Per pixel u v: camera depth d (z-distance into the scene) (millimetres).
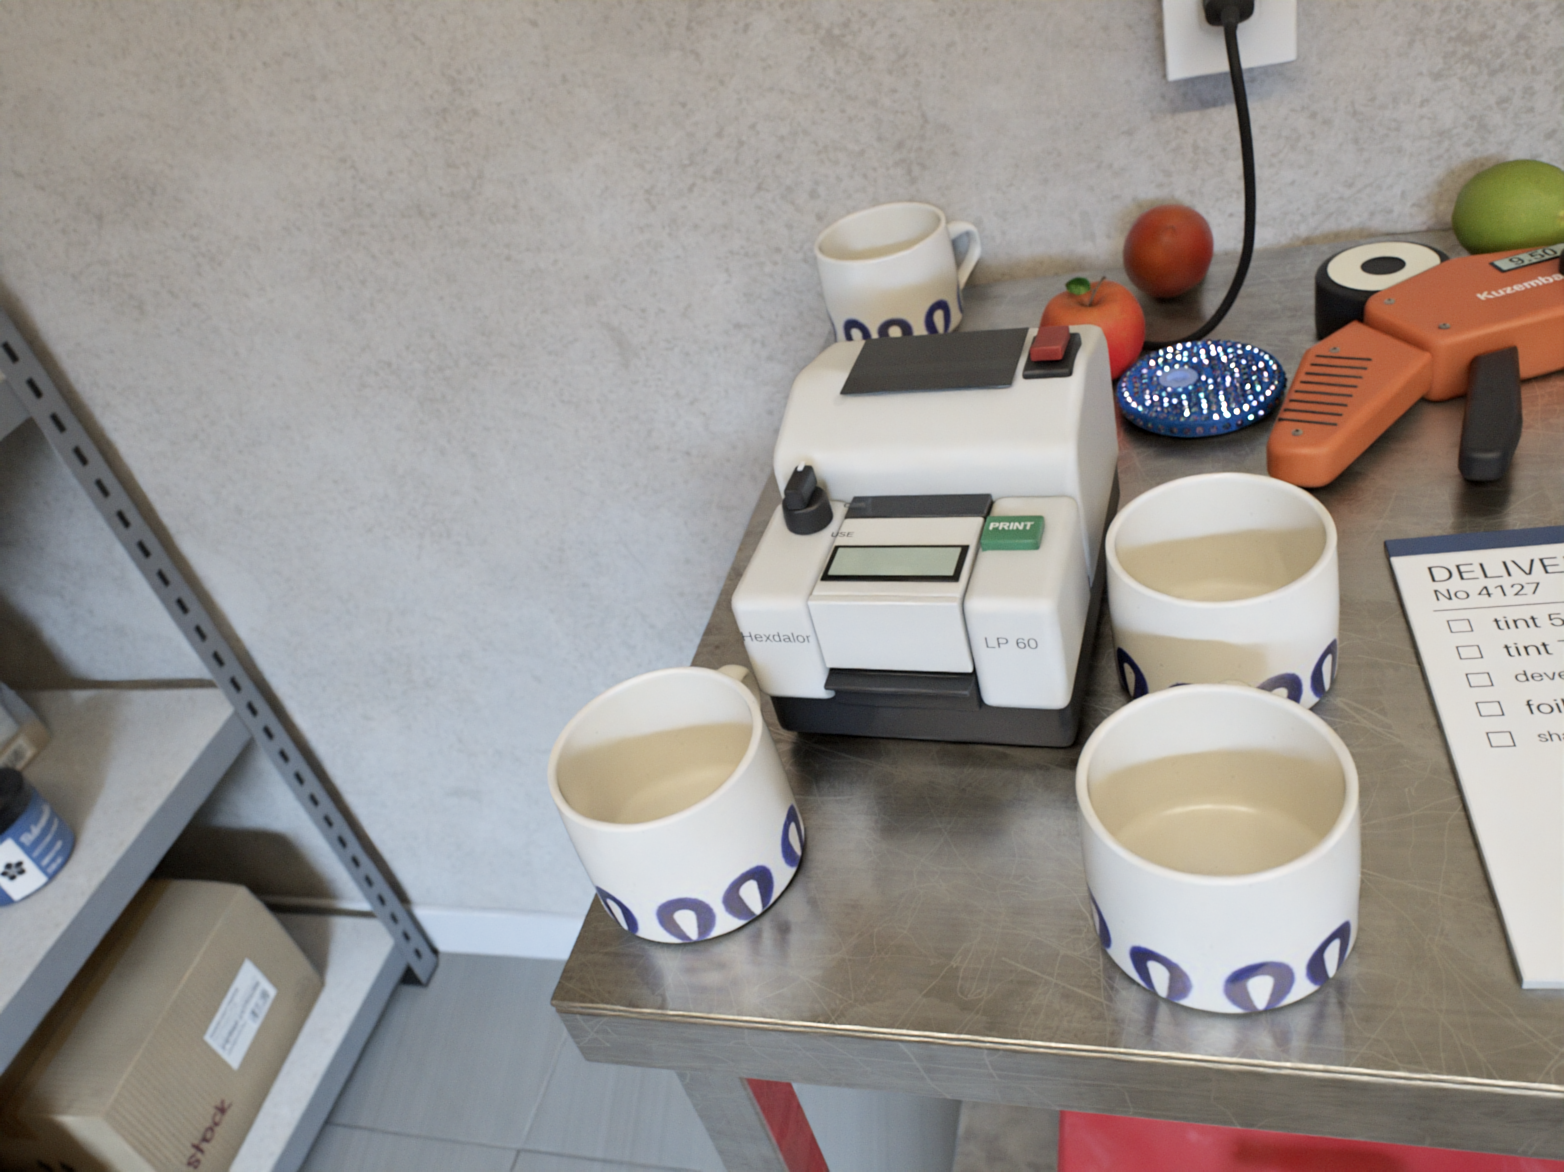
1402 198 829
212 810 1681
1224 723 473
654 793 582
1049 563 510
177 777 1328
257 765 1585
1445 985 430
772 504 763
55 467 1320
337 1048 1539
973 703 538
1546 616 538
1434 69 777
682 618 1238
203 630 1361
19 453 1319
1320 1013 433
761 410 1059
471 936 1702
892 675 541
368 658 1396
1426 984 432
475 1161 1484
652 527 1171
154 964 1426
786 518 567
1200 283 843
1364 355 673
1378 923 453
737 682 531
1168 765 489
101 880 1232
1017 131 862
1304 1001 438
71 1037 1371
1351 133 811
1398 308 687
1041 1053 453
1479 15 753
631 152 939
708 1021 496
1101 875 437
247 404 1196
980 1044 460
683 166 937
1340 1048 422
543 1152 1473
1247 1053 428
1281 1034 431
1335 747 430
